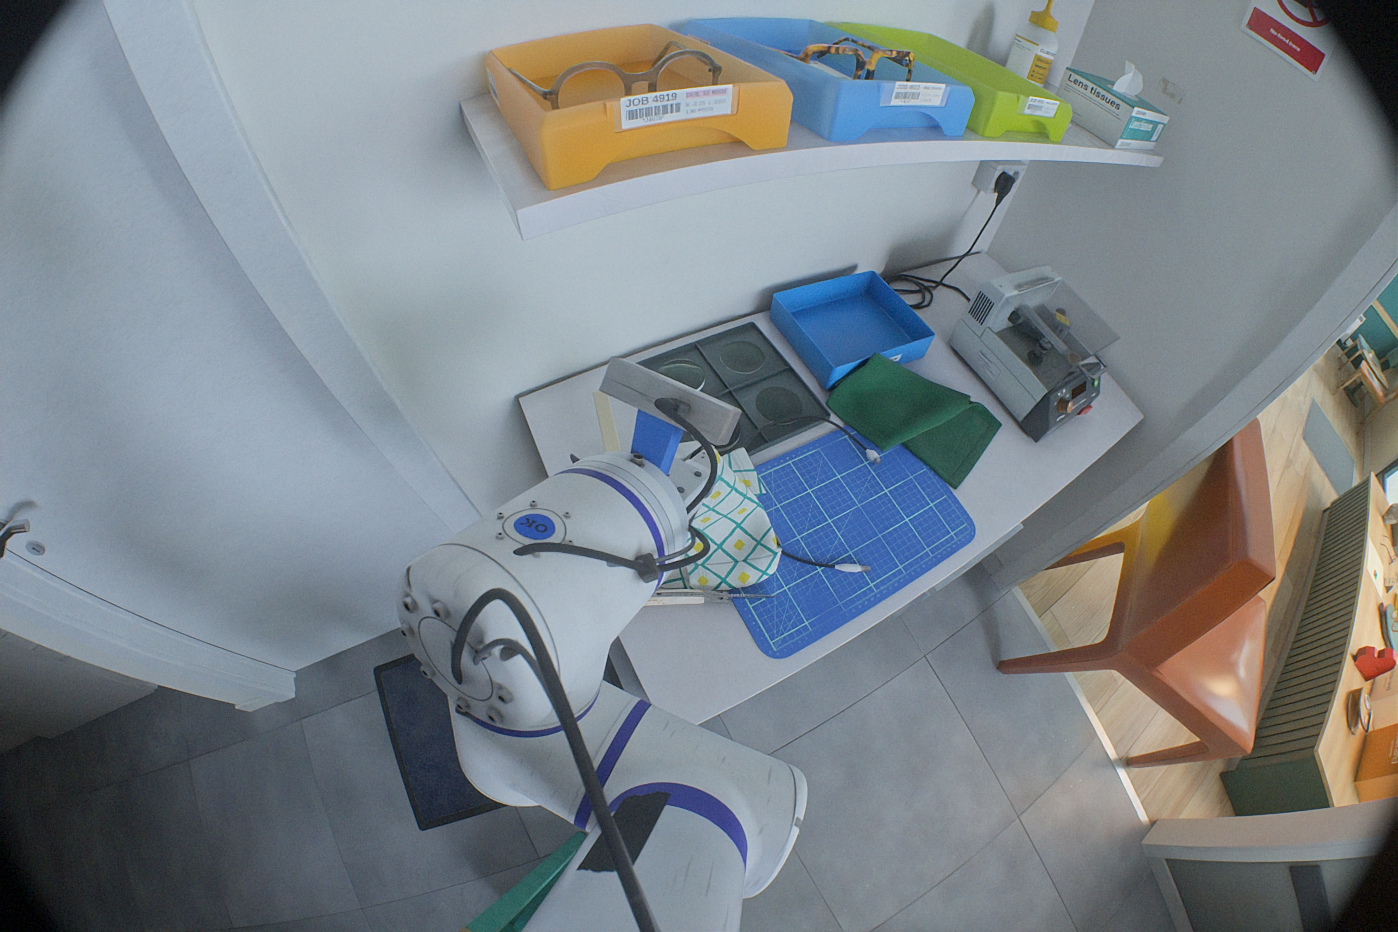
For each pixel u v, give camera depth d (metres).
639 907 0.110
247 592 0.832
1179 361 0.667
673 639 0.565
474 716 0.244
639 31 0.359
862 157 0.320
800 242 0.751
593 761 0.262
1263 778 0.803
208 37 0.182
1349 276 0.282
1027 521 1.224
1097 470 0.950
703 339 0.782
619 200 0.275
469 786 1.104
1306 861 0.362
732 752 0.286
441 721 1.186
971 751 1.167
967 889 0.963
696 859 0.176
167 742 1.011
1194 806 0.963
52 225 0.201
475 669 0.205
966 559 0.618
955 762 1.154
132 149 0.225
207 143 0.243
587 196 0.263
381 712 1.187
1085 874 0.928
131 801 0.857
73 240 0.232
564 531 0.241
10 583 0.336
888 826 1.077
